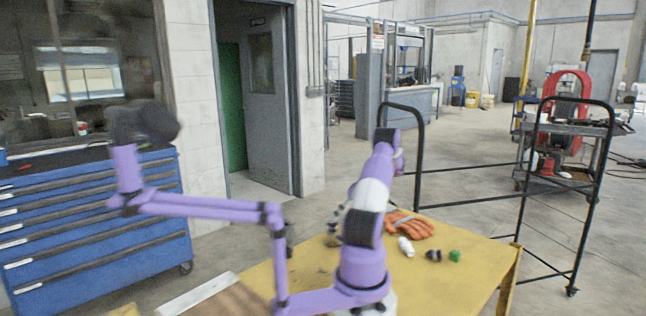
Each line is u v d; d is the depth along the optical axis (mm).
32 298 1579
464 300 690
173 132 489
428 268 809
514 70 12990
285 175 3649
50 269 1616
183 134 2547
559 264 2263
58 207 1594
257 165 4041
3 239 1455
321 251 901
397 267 818
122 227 1827
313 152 3608
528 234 2698
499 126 7609
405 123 7158
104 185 1728
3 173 1524
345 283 610
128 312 570
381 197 608
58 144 2003
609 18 10329
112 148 458
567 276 1924
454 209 3233
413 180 4096
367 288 596
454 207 3279
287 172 3610
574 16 11067
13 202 1459
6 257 1474
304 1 3106
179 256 2123
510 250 872
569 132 3174
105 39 6287
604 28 10497
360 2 11315
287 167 3590
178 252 2113
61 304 1680
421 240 942
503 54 11920
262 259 2465
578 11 10943
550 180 2001
